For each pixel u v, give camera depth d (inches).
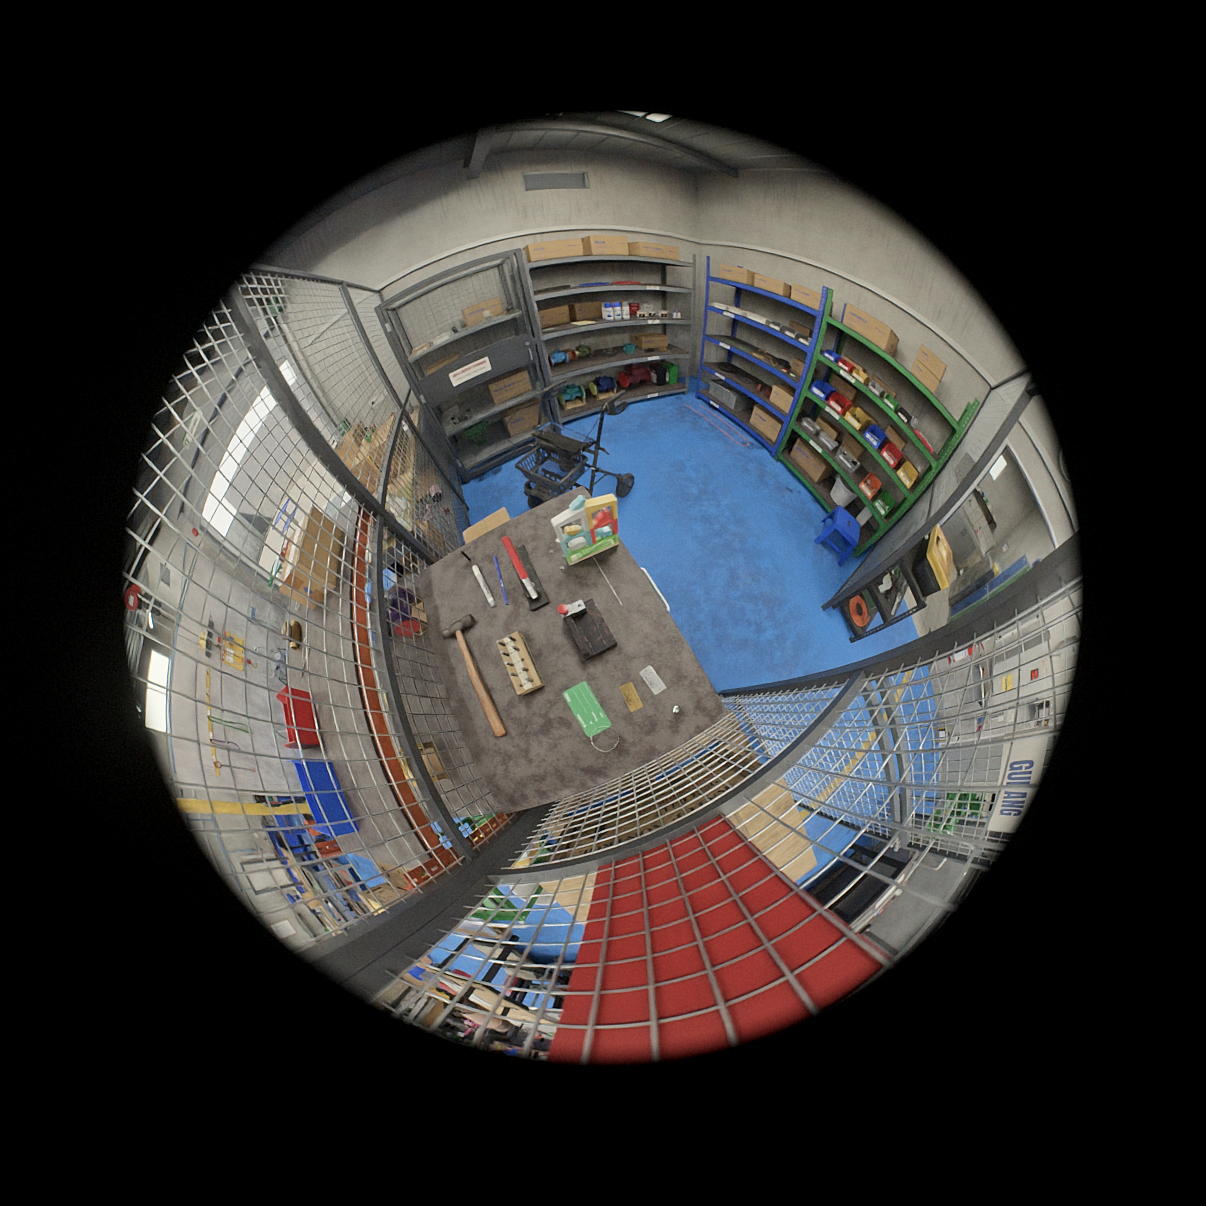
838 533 68.65
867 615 52.41
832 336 30.68
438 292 30.73
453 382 52.23
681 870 7.89
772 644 58.24
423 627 37.65
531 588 25.51
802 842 16.57
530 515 31.15
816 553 66.49
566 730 21.97
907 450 32.34
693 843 10.26
